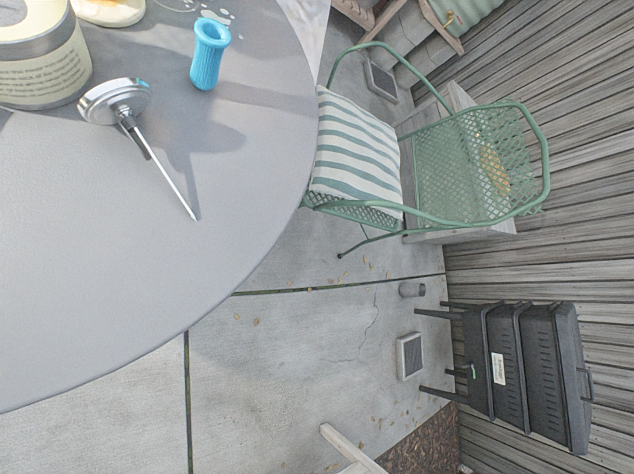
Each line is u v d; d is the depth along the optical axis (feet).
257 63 0.887
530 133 4.216
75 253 0.484
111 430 1.892
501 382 3.144
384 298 4.261
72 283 0.470
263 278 3.094
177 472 2.087
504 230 3.706
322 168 1.874
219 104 0.763
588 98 3.420
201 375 2.440
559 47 3.732
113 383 1.989
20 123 0.459
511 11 4.411
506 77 4.573
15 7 0.369
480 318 3.507
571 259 3.603
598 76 3.295
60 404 1.738
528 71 4.208
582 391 2.580
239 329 2.787
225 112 0.770
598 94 3.304
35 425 1.616
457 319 3.914
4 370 0.378
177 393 2.270
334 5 4.449
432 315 4.332
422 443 4.169
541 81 4.016
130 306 0.527
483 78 5.010
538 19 4.000
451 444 4.718
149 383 2.154
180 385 2.304
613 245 3.143
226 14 0.850
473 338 3.602
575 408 2.373
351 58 5.348
